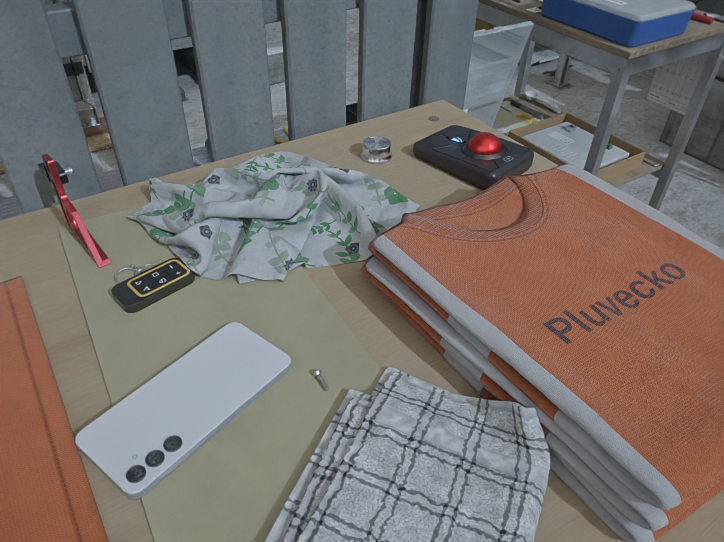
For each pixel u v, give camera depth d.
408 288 0.530
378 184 0.705
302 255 0.623
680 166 2.418
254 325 0.540
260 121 0.795
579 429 0.406
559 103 2.865
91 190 0.716
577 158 1.489
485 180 0.719
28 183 0.670
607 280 0.519
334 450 0.428
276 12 0.742
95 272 0.591
